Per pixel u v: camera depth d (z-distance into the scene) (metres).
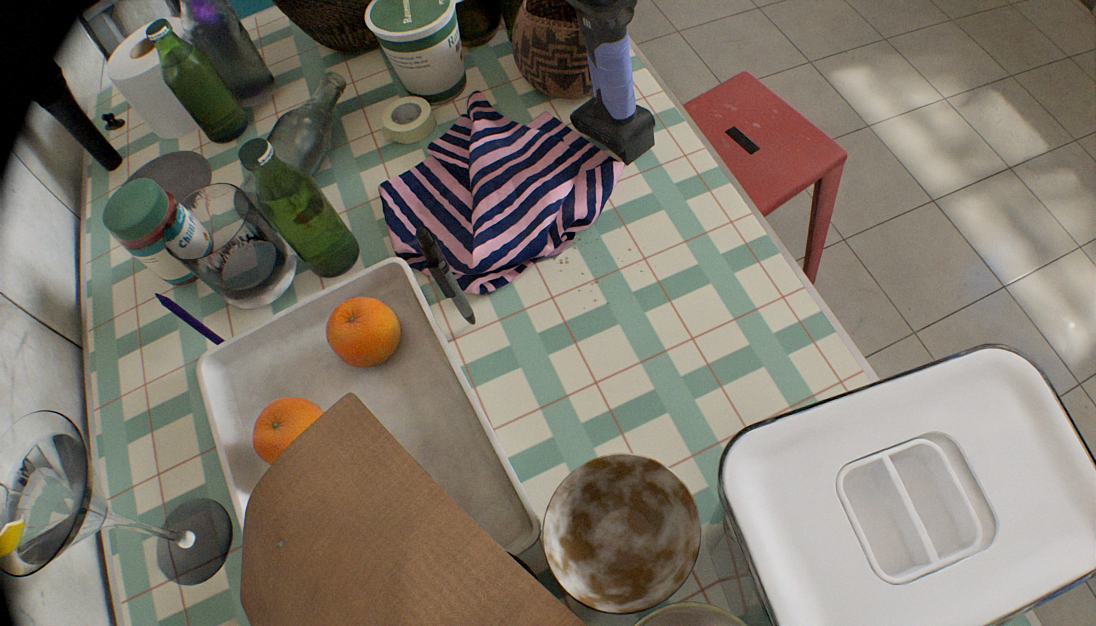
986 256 1.476
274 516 0.377
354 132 0.647
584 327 0.551
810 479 0.297
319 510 0.369
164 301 0.438
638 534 0.470
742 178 1.003
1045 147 1.634
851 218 1.515
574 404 0.521
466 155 0.625
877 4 1.873
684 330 0.551
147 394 0.521
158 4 1.098
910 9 1.869
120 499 0.481
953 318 1.404
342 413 0.408
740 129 1.047
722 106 1.069
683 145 0.639
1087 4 1.924
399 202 0.598
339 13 0.617
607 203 0.607
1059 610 1.142
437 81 0.628
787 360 0.539
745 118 1.058
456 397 0.518
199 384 0.494
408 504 0.359
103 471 0.491
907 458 0.318
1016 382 0.317
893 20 1.841
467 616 0.325
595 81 0.556
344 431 0.399
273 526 0.374
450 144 0.632
